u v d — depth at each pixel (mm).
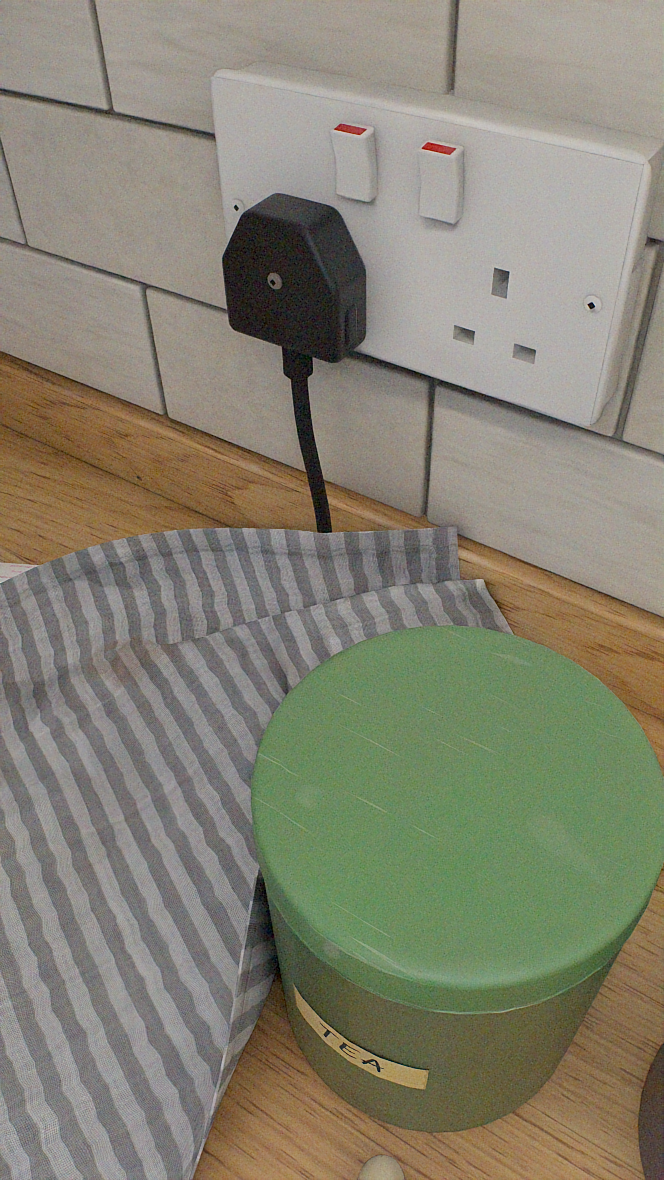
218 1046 307
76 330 466
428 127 268
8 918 342
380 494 417
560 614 392
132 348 450
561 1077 301
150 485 506
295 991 261
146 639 427
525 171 260
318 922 207
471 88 277
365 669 257
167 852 360
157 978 326
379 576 413
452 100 280
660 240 280
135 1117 294
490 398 353
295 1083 302
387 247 303
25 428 543
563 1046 267
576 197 257
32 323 484
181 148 354
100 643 431
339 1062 269
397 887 213
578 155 249
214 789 371
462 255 289
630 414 319
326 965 218
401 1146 288
